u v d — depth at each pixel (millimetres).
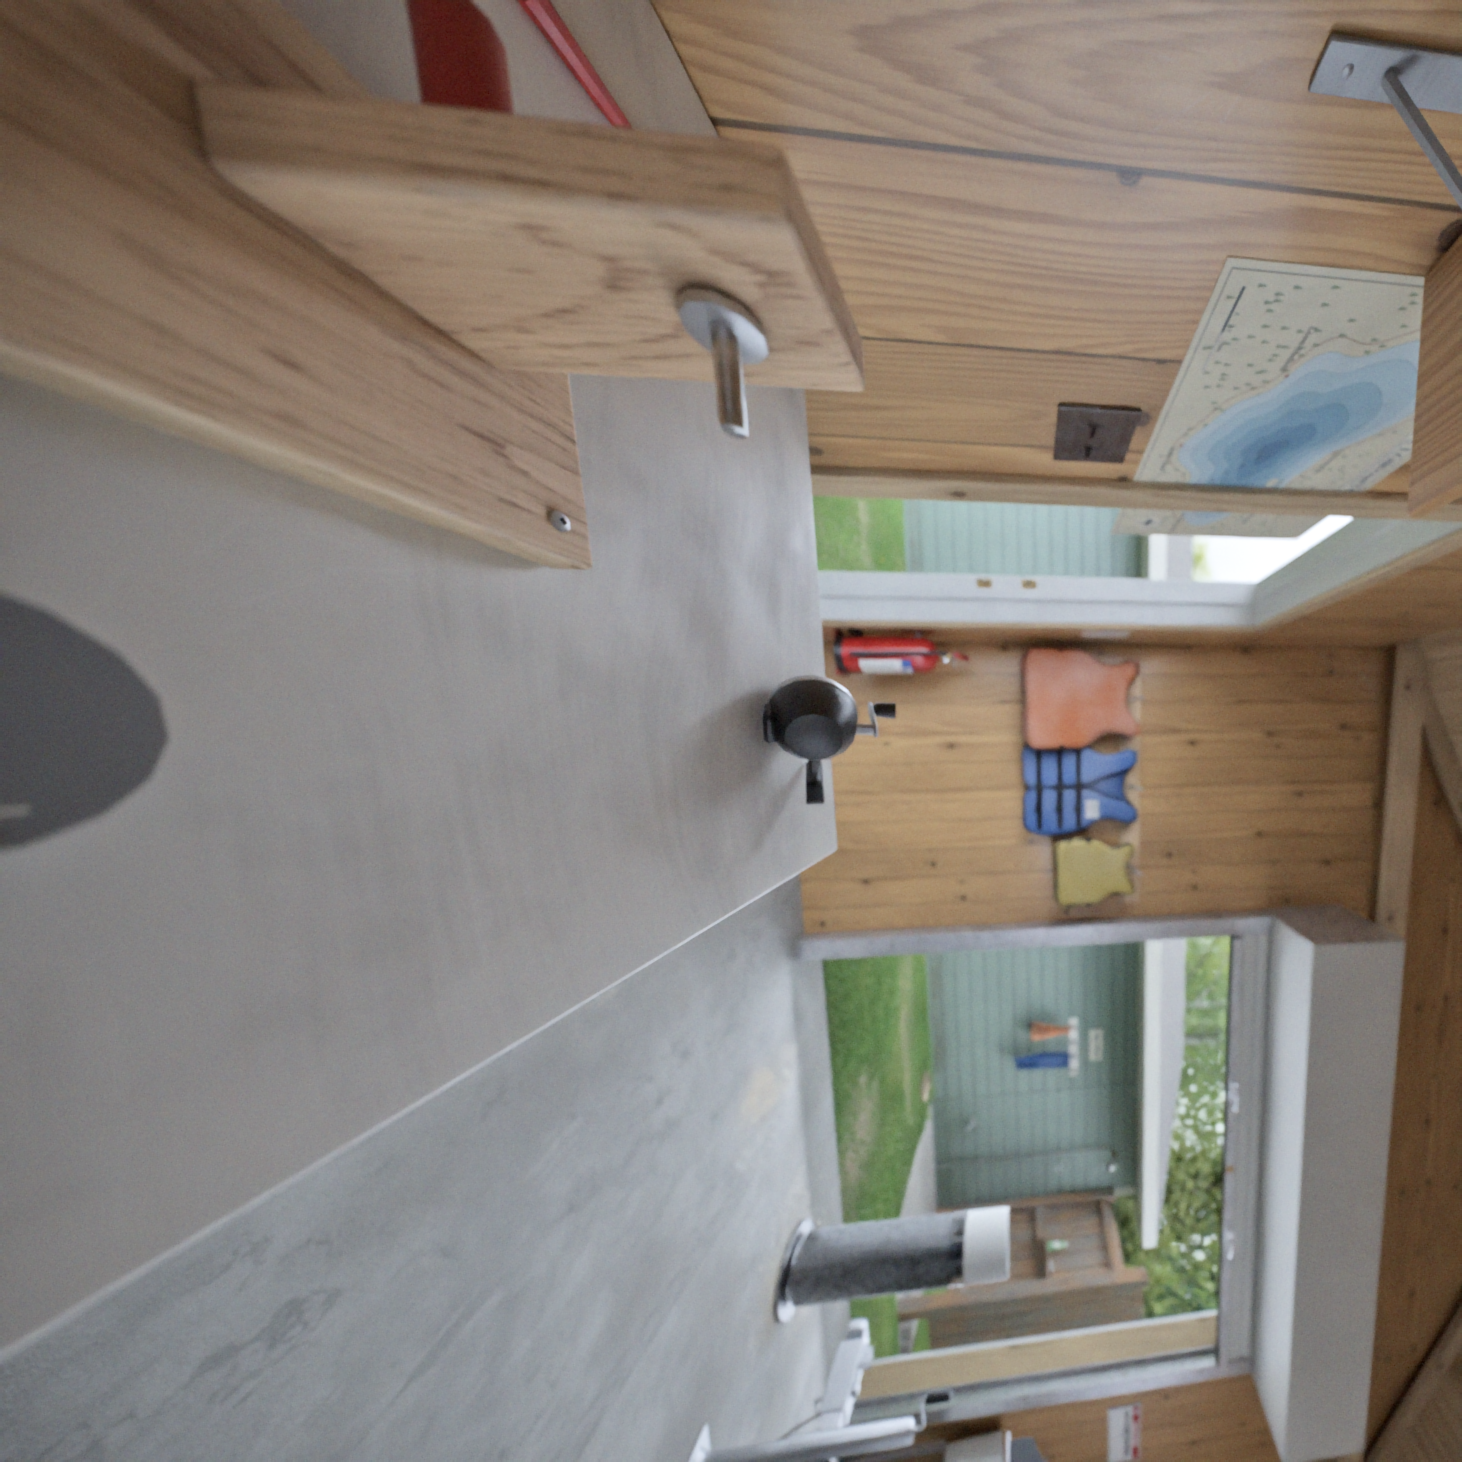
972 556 4182
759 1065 1769
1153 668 2171
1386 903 2313
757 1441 1706
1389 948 2002
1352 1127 2091
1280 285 430
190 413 103
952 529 4139
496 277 130
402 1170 763
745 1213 1664
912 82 295
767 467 369
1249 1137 2447
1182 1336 2730
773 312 141
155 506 107
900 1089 3601
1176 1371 2560
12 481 92
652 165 113
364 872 140
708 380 168
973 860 2189
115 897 101
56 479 96
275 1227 634
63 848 96
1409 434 648
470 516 154
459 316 142
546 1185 987
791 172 119
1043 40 278
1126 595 1718
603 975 217
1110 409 588
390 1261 746
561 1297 1013
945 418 608
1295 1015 2103
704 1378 1442
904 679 2061
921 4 264
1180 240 391
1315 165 341
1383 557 1146
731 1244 1584
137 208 97
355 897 138
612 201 113
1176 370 531
